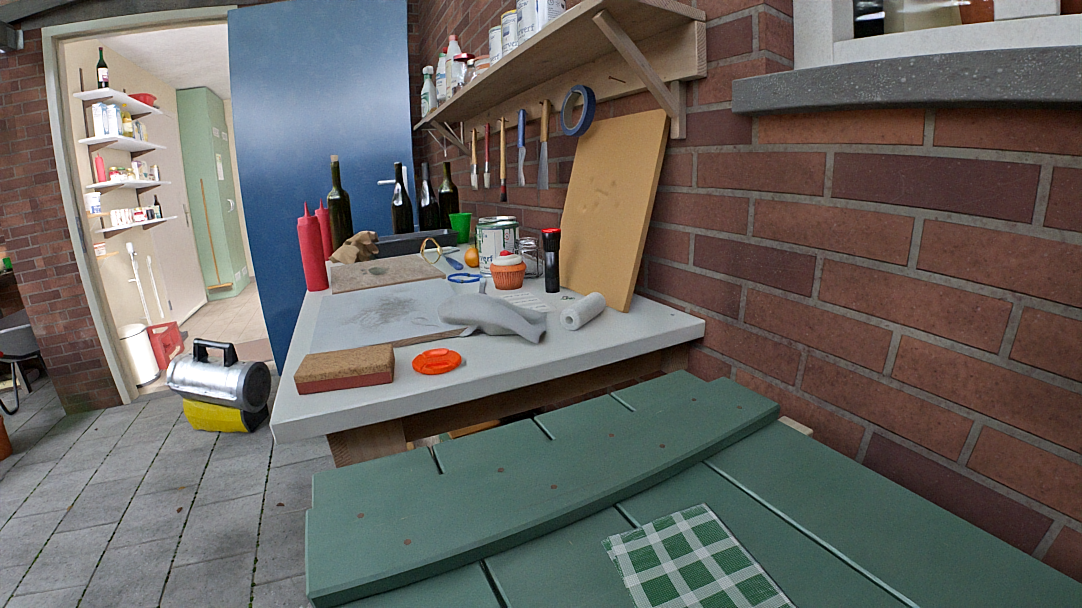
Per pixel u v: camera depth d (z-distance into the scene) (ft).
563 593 0.806
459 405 1.720
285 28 5.363
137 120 7.464
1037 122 0.714
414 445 4.058
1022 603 0.552
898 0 1.342
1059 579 0.565
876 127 1.146
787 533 0.907
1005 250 0.865
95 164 5.894
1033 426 0.829
